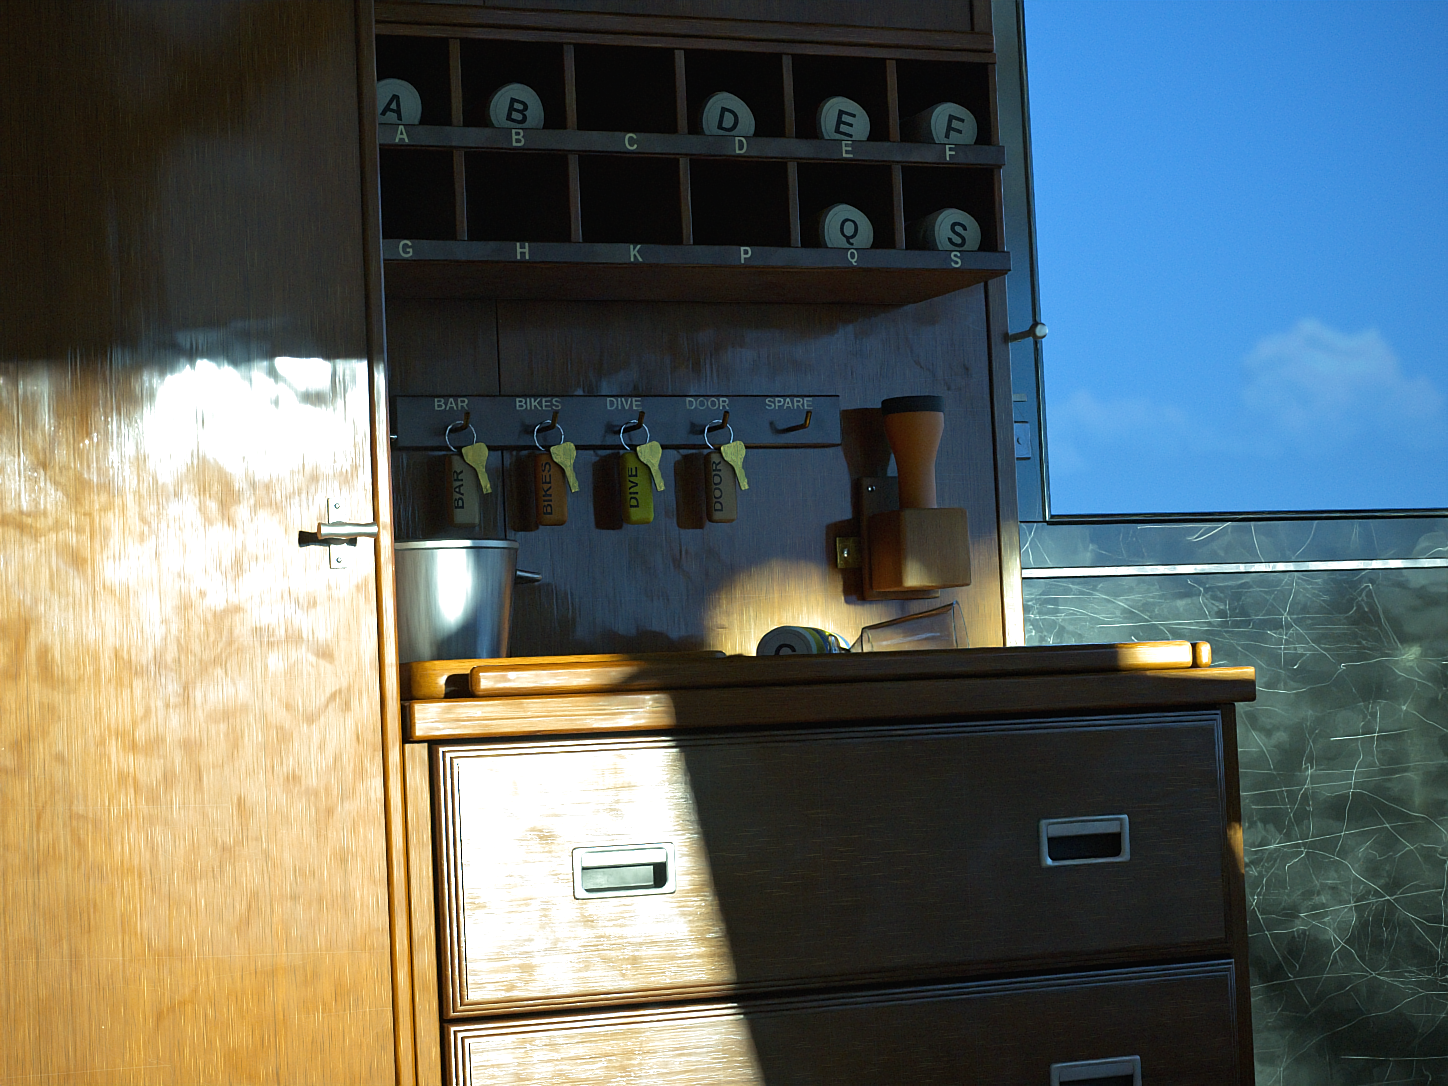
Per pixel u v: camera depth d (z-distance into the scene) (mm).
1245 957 2548
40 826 2148
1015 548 3031
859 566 2961
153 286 2208
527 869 2288
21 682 2150
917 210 2972
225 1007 2190
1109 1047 2469
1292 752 3229
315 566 2239
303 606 2234
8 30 2180
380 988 2235
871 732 2412
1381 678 3279
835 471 2965
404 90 2619
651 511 2839
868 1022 2387
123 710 2177
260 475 2228
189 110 2227
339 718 2238
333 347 2257
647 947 2321
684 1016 2333
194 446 2211
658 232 2751
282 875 2213
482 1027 2274
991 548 3025
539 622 2836
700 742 2355
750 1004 2358
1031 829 2456
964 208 2881
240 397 2227
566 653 2844
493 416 2816
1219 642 3203
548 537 2845
